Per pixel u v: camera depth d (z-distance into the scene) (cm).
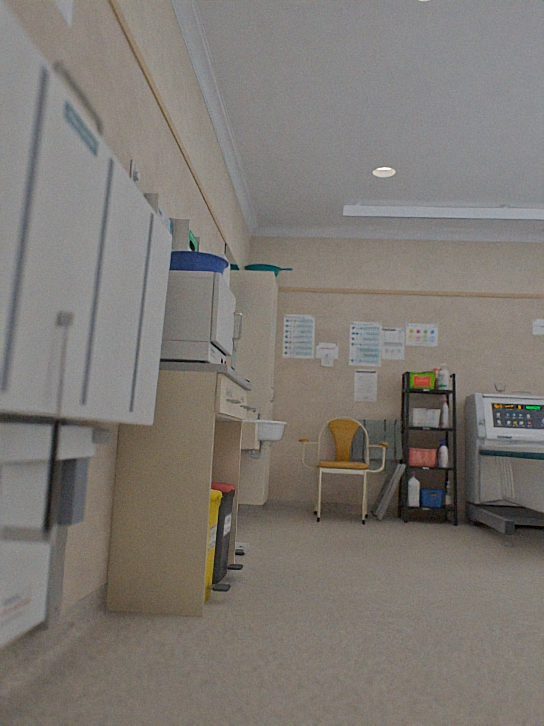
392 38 322.1
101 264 161.9
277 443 591.4
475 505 532.7
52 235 133.0
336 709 154.3
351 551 380.4
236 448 317.6
